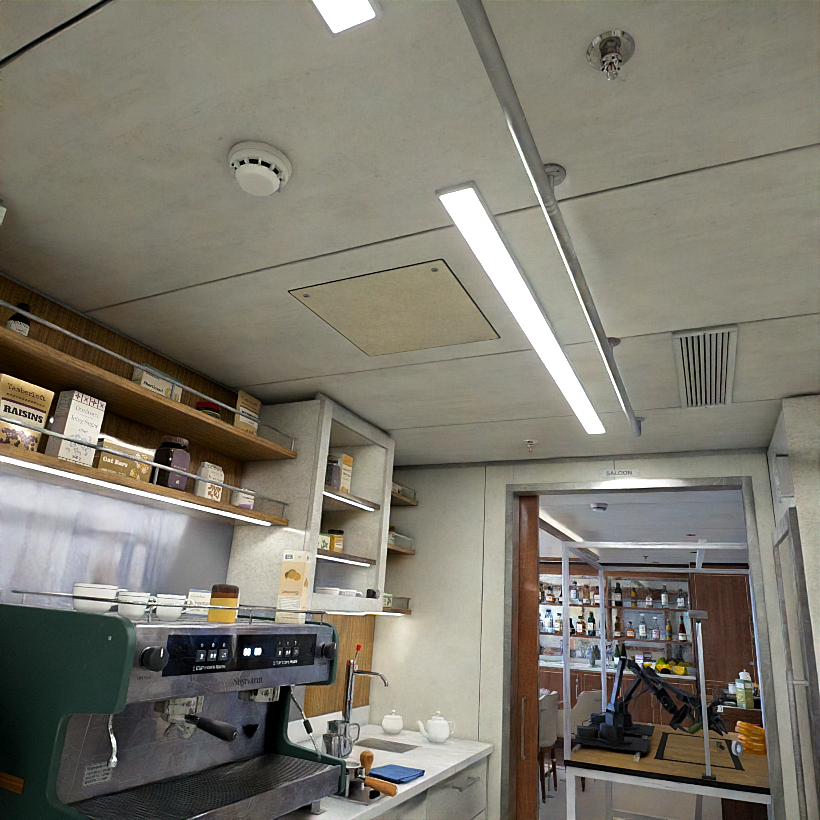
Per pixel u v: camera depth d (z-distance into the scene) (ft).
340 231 3.913
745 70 2.567
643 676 11.117
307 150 3.223
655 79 2.649
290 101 2.908
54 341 5.033
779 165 3.085
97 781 3.917
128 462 5.117
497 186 3.403
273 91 2.855
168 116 3.043
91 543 5.182
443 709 8.613
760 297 4.335
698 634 9.336
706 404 6.447
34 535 4.733
